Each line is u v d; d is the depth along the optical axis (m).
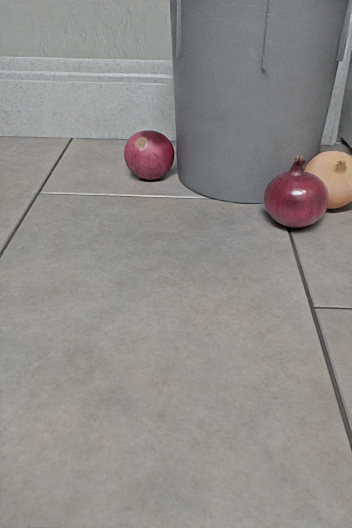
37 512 0.353
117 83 0.936
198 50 0.677
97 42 0.916
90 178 0.827
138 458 0.391
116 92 0.942
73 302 0.552
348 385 0.457
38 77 0.939
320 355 0.489
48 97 0.951
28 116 0.969
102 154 0.916
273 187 0.674
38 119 0.971
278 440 0.406
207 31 0.656
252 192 0.747
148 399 0.440
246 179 0.737
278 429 0.415
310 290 0.578
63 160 0.890
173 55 0.735
